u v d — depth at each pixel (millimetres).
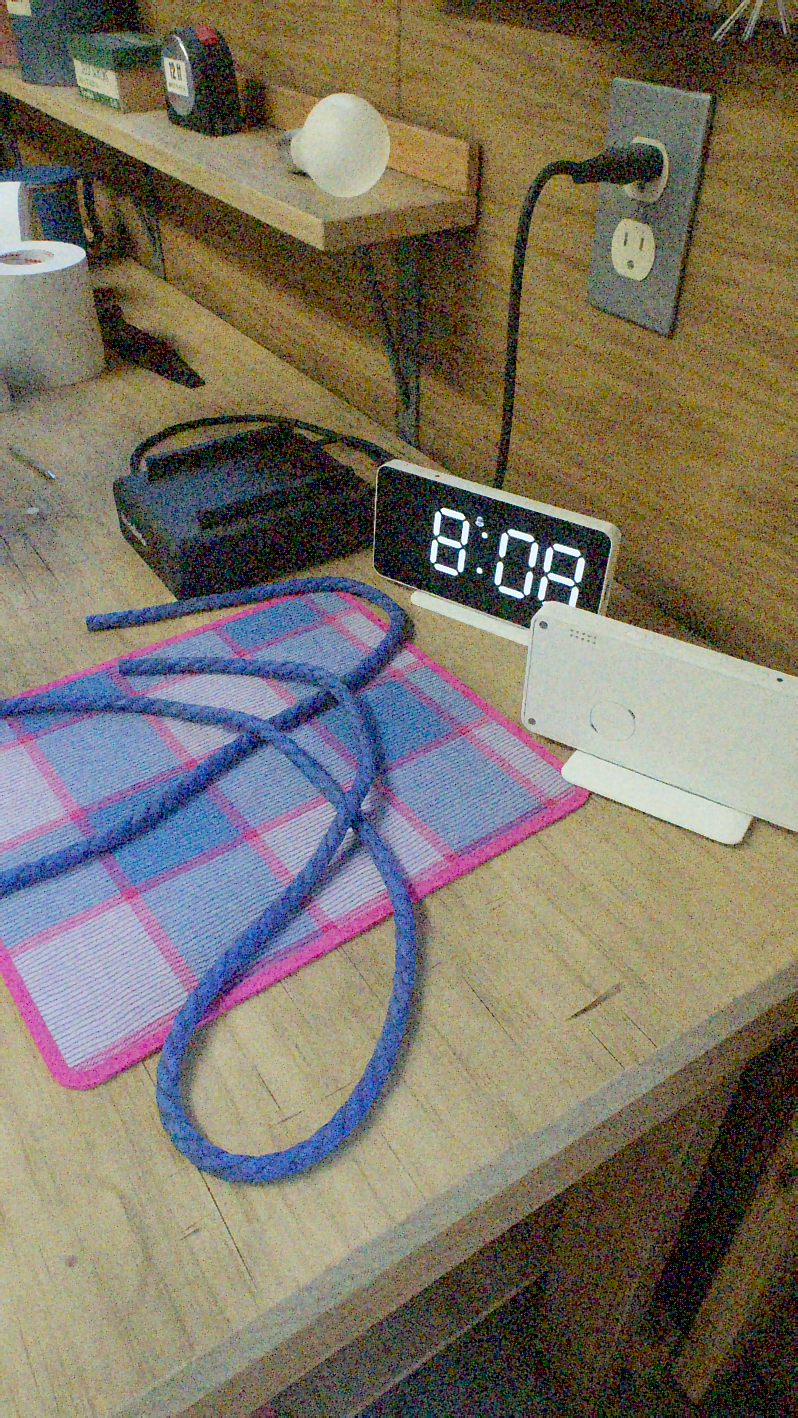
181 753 533
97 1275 337
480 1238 501
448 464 803
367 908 453
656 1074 420
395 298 785
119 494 674
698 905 458
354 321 849
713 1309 943
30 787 514
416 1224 361
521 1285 989
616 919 452
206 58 774
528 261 643
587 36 544
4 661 601
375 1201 356
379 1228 349
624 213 557
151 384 931
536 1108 382
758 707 456
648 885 467
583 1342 996
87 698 556
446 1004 417
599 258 584
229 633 619
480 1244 506
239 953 424
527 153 611
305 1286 336
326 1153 363
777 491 540
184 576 630
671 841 488
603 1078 392
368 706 564
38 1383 314
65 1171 364
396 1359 938
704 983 426
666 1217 777
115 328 1037
